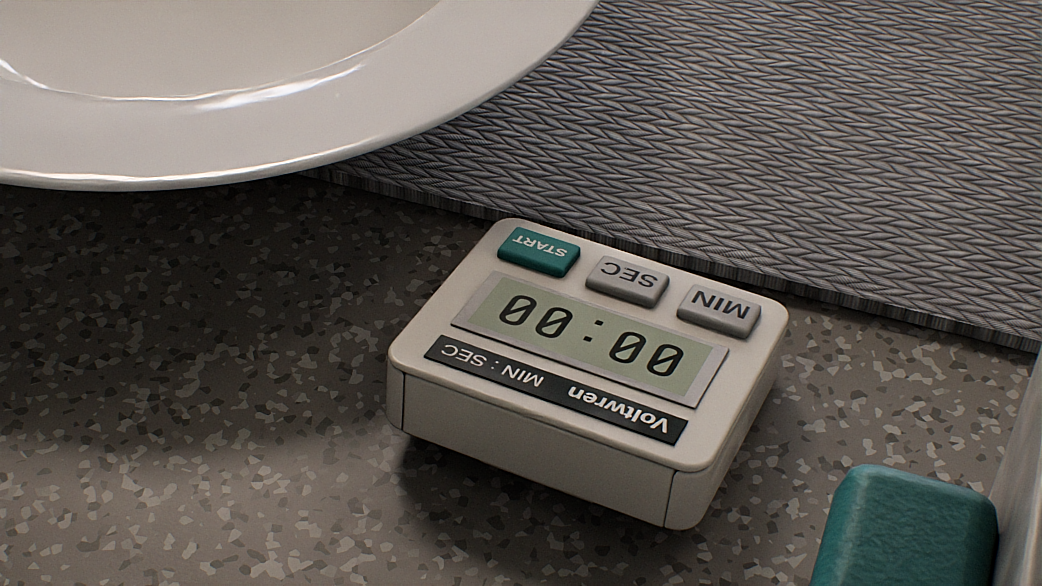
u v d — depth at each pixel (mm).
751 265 384
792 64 441
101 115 367
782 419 356
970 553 168
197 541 331
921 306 375
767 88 433
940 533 169
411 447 349
